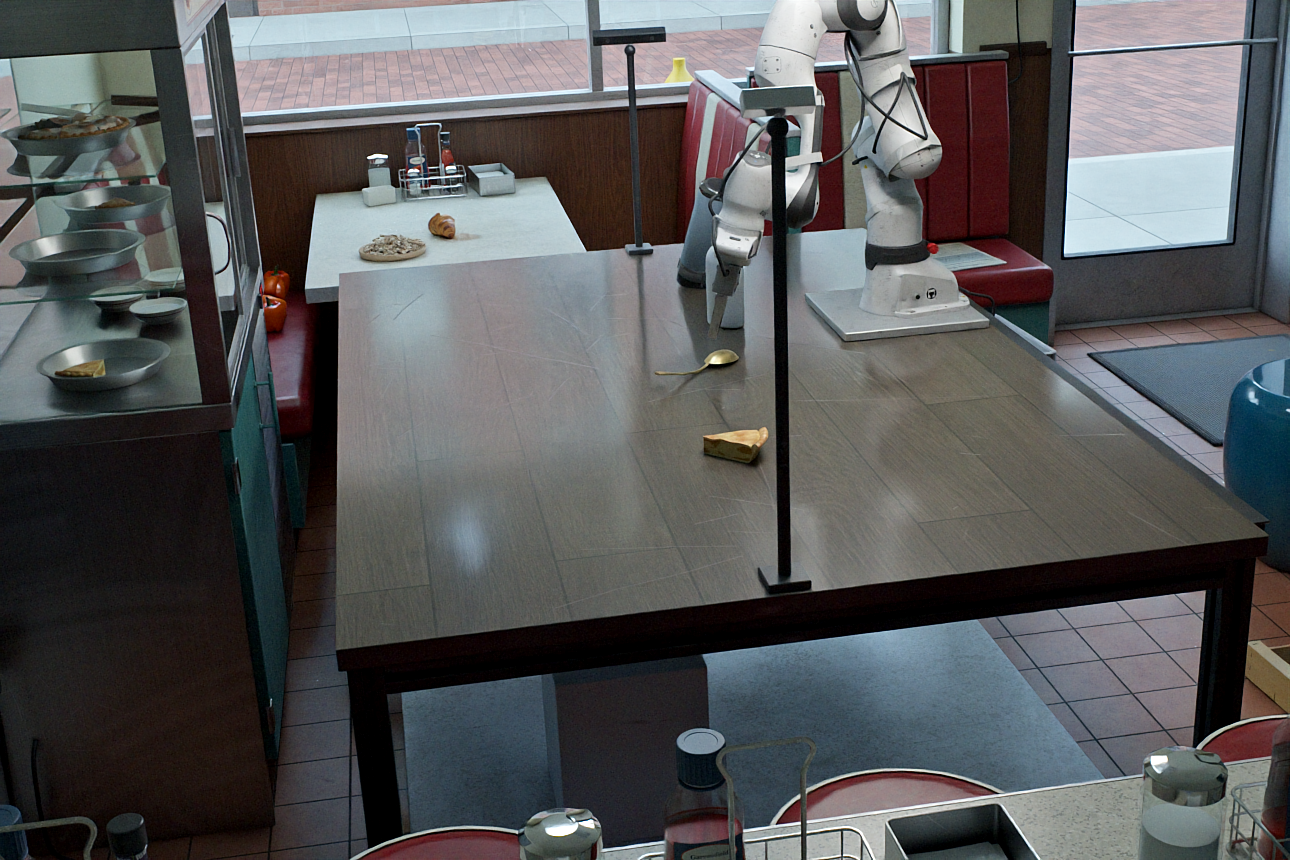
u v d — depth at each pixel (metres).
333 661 3.737
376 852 1.937
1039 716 2.944
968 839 1.451
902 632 3.266
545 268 3.770
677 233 5.234
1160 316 5.936
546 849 1.300
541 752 2.901
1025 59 5.313
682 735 1.317
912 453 2.592
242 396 3.092
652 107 5.136
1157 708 3.392
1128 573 2.241
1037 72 5.335
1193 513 2.330
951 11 5.328
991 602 2.229
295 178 5.037
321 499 4.652
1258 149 5.786
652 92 5.269
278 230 5.082
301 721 3.490
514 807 2.742
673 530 2.351
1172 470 2.482
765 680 3.108
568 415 2.827
